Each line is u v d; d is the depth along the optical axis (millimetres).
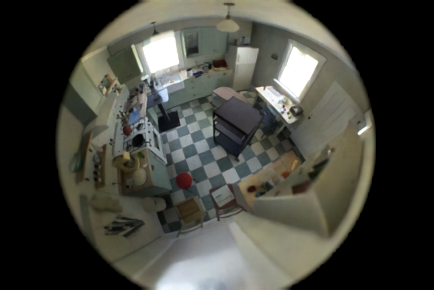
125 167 1234
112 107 943
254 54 2268
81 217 288
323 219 197
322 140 1647
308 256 151
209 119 2898
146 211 1372
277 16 548
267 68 2522
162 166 1986
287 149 2491
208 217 1800
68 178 311
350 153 317
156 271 302
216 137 2410
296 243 272
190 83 2605
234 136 1868
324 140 1592
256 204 927
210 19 1522
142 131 1669
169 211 1816
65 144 344
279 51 1803
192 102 3236
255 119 1566
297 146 2482
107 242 406
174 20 1269
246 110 1651
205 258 446
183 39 1666
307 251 179
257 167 2285
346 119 941
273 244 376
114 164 1014
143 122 1767
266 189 1191
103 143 1038
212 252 509
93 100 667
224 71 2651
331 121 1295
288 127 2798
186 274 286
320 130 1633
